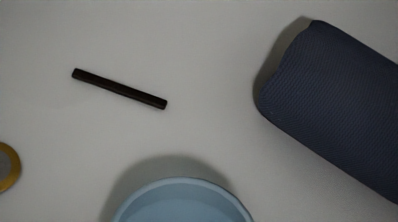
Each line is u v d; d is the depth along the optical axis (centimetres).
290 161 49.4
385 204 48.7
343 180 49.1
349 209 48.4
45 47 51.3
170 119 49.9
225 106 50.4
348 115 46.2
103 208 47.7
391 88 46.3
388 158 45.9
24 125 49.3
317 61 46.6
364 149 46.2
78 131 49.3
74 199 47.8
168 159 49.0
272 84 47.2
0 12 52.0
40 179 48.1
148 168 48.7
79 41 51.5
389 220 48.3
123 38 51.8
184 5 52.9
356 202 48.6
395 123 45.7
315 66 46.5
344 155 46.7
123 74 50.9
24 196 47.7
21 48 51.1
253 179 48.8
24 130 49.2
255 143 49.7
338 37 48.0
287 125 47.8
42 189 47.9
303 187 48.8
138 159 48.9
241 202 48.3
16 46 51.2
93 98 50.2
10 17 51.9
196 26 52.4
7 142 48.8
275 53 52.0
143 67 51.1
